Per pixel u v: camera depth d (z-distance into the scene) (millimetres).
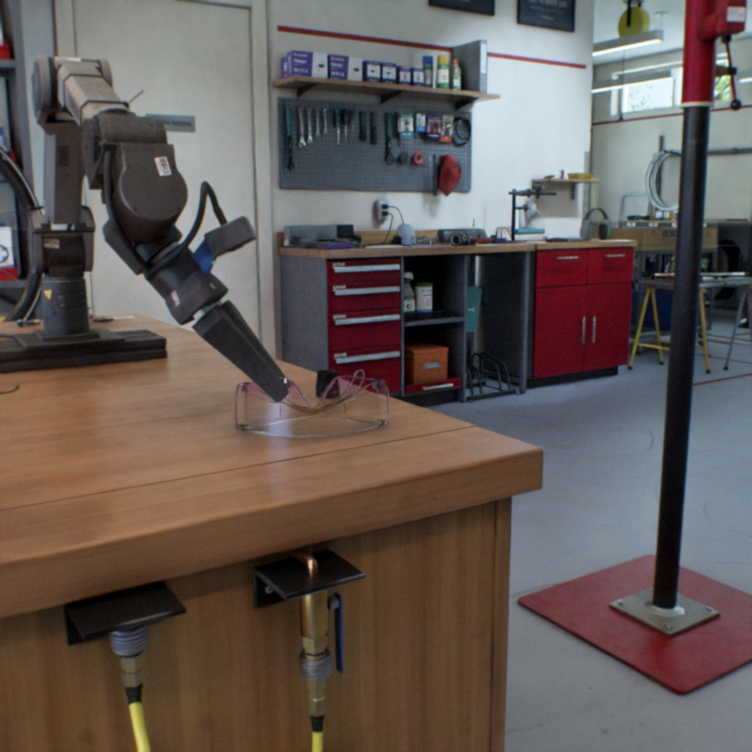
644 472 3524
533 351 5121
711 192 8738
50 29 3821
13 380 1079
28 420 866
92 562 544
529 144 5502
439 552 735
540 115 5513
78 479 671
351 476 678
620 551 2702
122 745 599
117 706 592
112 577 554
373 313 4397
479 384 4933
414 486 681
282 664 664
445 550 738
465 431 816
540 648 2100
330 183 4730
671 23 7931
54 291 1177
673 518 2179
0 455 739
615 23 8073
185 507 607
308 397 971
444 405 4783
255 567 633
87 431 822
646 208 9481
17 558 518
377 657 716
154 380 1075
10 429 830
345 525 650
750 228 8364
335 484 658
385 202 4921
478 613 773
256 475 681
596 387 5249
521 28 5308
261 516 608
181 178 717
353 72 4472
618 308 5463
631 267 5467
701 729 1756
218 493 637
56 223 1137
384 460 721
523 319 4988
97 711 584
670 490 2167
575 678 1961
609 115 9777
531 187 5284
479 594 770
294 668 671
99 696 583
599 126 9926
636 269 9704
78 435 807
